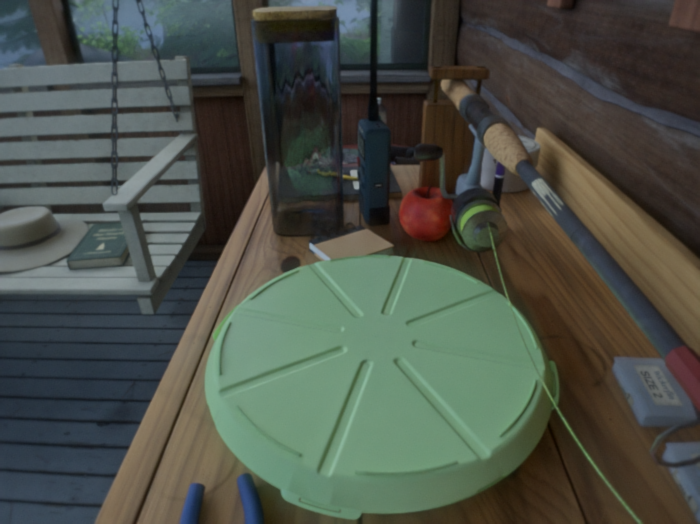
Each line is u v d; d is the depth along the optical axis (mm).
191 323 477
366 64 1739
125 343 1662
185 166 1507
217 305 503
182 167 1508
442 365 367
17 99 1447
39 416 1375
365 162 608
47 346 1646
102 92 1437
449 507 306
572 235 258
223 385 352
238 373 363
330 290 458
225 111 1843
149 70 1414
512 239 616
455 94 543
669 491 309
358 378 359
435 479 286
